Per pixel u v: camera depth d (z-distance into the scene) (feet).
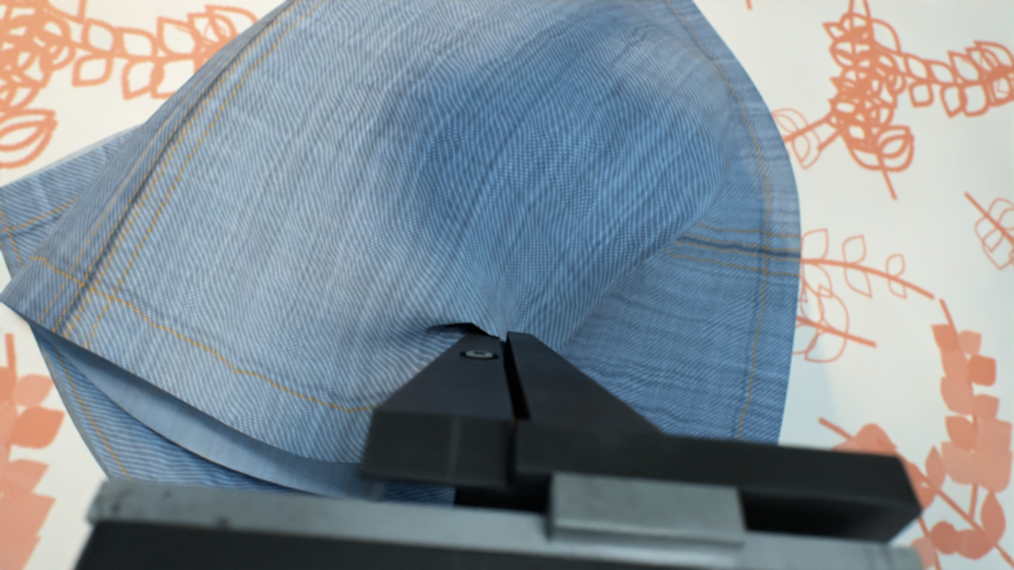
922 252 1.007
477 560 0.263
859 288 0.971
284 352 0.645
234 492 0.274
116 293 0.661
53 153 0.825
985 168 1.072
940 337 0.972
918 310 0.978
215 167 0.683
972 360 0.971
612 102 0.627
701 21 1.042
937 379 0.953
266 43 0.716
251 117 0.689
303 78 0.691
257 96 0.694
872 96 1.072
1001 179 1.071
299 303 0.645
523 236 0.605
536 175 0.587
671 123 0.631
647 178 0.605
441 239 0.609
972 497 0.912
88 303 0.657
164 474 0.742
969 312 0.993
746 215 0.962
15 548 0.707
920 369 0.952
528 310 0.636
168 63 0.883
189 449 0.714
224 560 0.254
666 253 0.902
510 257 0.612
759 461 0.289
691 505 0.272
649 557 0.273
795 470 0.288
